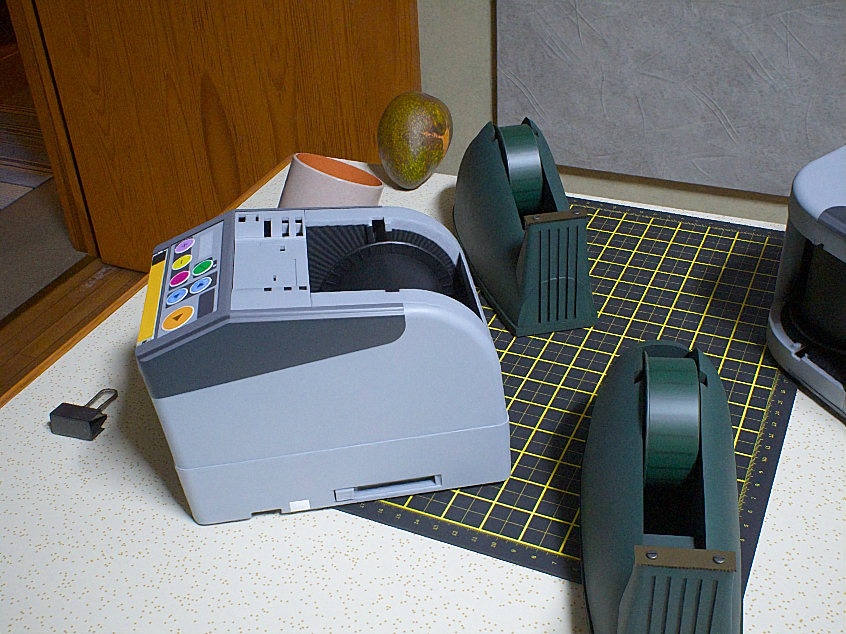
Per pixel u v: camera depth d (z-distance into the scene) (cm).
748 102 190.1
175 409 59.4
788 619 56.6
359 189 83.5
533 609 58.0
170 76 226.1
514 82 206.6
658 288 84.2
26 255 277.3
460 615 57.8
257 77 216.0
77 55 234.7
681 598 48.4
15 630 58.4
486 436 63.4
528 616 57.6
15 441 72.2
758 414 70.5
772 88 187.0
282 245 64.9
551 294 77.7
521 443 69.2
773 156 193.7
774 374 74.1
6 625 58.7
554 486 65.6
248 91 219.0
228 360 58.0
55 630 58.3
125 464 69.7
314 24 203.1
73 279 265.8
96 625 58.4
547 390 73.8
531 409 72.1
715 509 53.1
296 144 221.0
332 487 64.0
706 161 199.5
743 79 188.2
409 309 58.1
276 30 207.7
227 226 65.7
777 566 59.7
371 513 64.4
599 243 90.6
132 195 251.3
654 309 81.7
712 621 48.7
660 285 84.5
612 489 55.5
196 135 232.0
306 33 205.0
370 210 68.0
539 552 61.1
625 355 62.9
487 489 65.7
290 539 63.3
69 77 239.4
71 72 238.3
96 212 260.3
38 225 291.3
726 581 47.3
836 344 71.2
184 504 66.2
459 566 60.8
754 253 88.0
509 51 203.5
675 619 48.9
